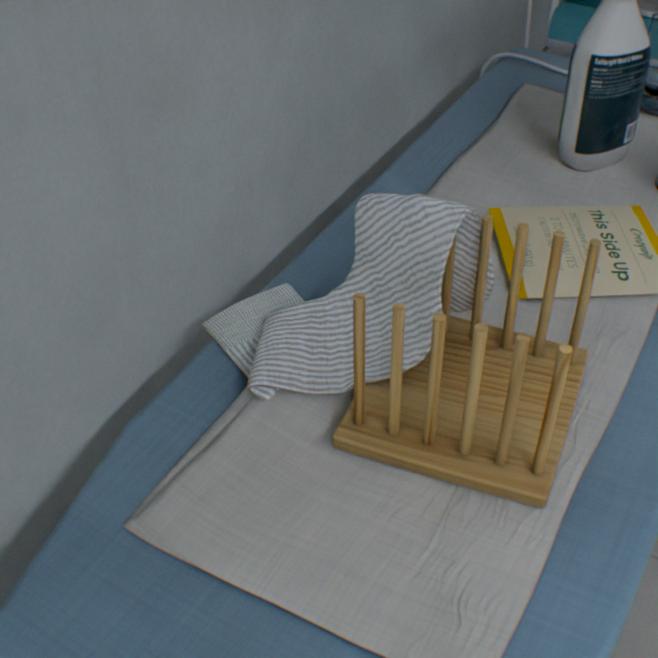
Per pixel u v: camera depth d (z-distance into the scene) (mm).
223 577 479
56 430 622
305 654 441
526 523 507
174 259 698
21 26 475
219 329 660
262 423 579
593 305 676
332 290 643
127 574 483
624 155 858
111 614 460
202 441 569
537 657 434
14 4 464
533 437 546
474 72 1220
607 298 682
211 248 744
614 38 754
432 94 1098
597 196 808
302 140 829
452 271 597
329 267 727
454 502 523
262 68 726
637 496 522
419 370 601
